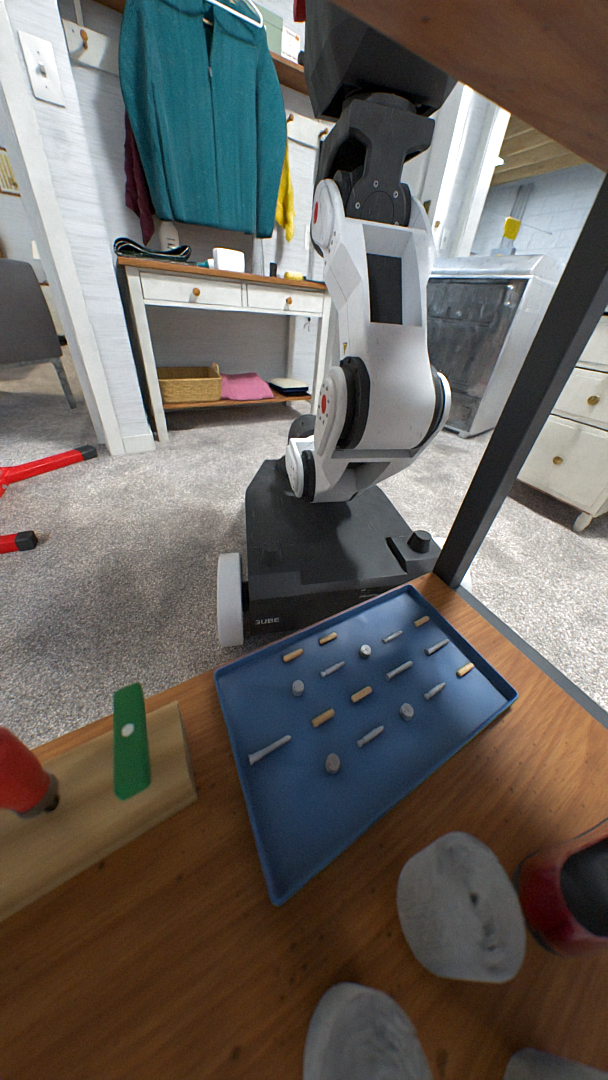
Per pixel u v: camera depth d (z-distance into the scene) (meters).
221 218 1.435
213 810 0.305
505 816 0.319
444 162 1.188
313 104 0.532
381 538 0.761
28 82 0.828
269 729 0.364
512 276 1.549
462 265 1.724
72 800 0.255
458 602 0.552
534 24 0.178
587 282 0.333
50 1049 0.204
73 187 0.956
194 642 0.691
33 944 0.236
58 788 0.260
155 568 0.862
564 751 0.373
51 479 1.193
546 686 0.438
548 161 4.000
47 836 0.237
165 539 0.964
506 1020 0.226
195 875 0.270
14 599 0.744
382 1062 0.162
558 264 1.624
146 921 0.249
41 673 0.611
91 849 0.254
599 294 0.333
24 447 1.392
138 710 0.257
